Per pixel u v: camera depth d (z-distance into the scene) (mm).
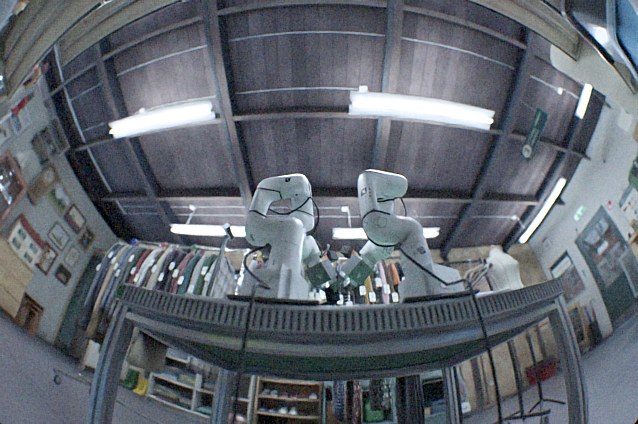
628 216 1212
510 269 1404
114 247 1473
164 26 1596
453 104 1774
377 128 2313
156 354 1147
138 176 2786
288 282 441
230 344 342
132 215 3724
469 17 1474
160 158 2827
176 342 524
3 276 715
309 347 343
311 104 2359
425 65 1955
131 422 781
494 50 1660
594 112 1659
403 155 2762
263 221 623
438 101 1775
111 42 1541
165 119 1893
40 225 1666
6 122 763
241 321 338
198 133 2587
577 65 509
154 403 1764
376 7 1534
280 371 854
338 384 921
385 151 2509
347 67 2056
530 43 1315
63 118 2010
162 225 3883
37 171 1569
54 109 1755
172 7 1457
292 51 1949
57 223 2016
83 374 1224
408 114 1902
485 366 2378
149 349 1106
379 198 818
